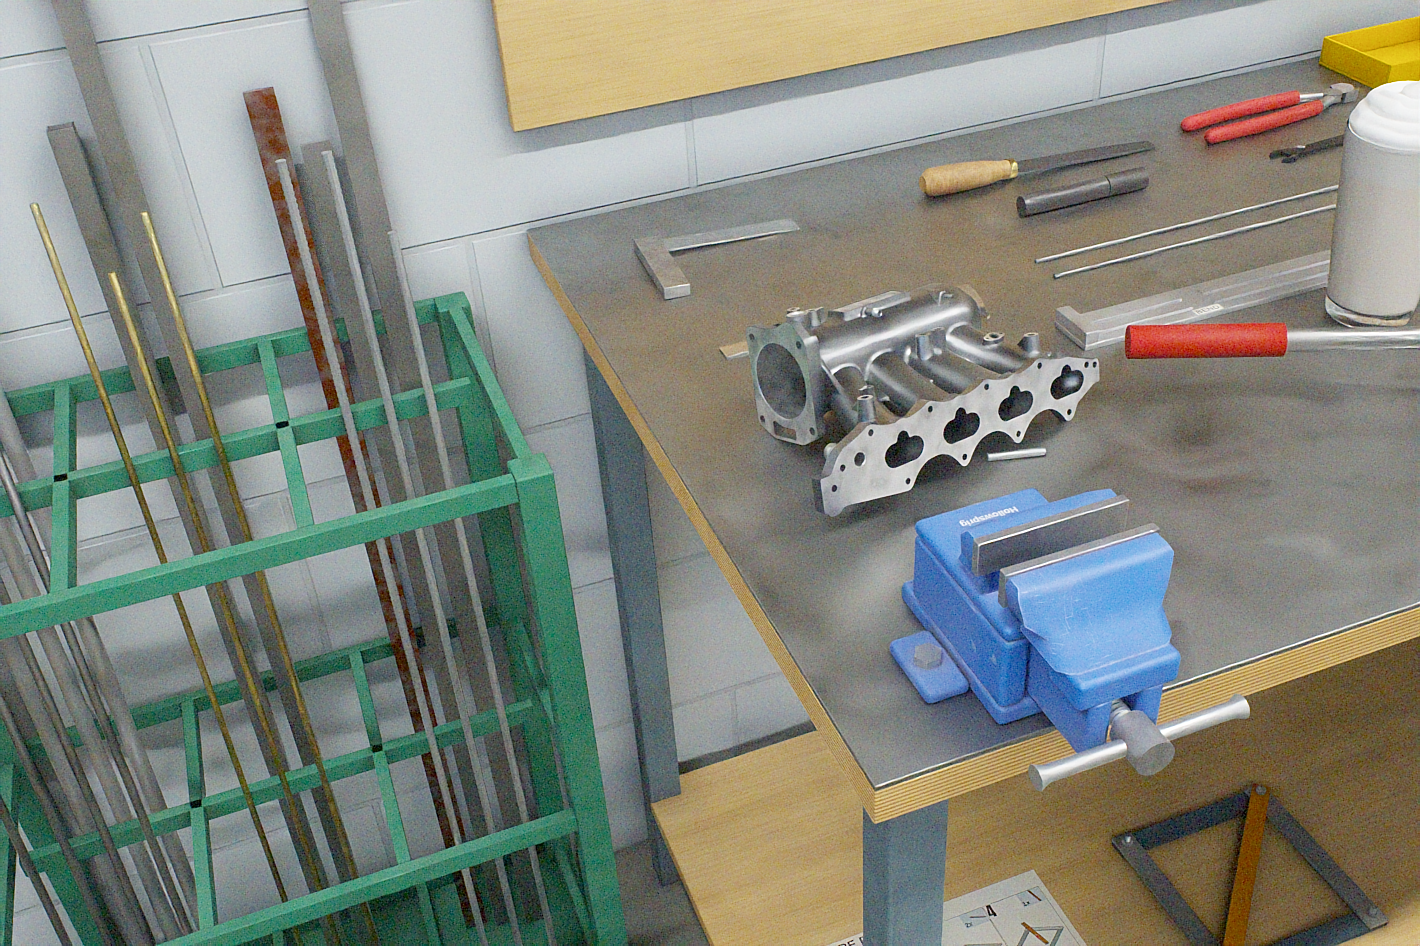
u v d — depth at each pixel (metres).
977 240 1.239
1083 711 0.707
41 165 1.140
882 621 0.844
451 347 1.303
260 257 1.244
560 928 1.655
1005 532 0.725
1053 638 0.698
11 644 1.288
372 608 1.493
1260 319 1.100
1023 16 1.365
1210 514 0.908
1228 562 0.869
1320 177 1.297
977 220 1.271
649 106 1.298
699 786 1.714
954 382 0.979
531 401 1.424
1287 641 0.810
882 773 0.747
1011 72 1.418
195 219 1.206
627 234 1.292
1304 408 0.998
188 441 1.314
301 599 1.454
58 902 1.555
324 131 1.205
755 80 1.300
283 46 1.156
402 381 1.309
